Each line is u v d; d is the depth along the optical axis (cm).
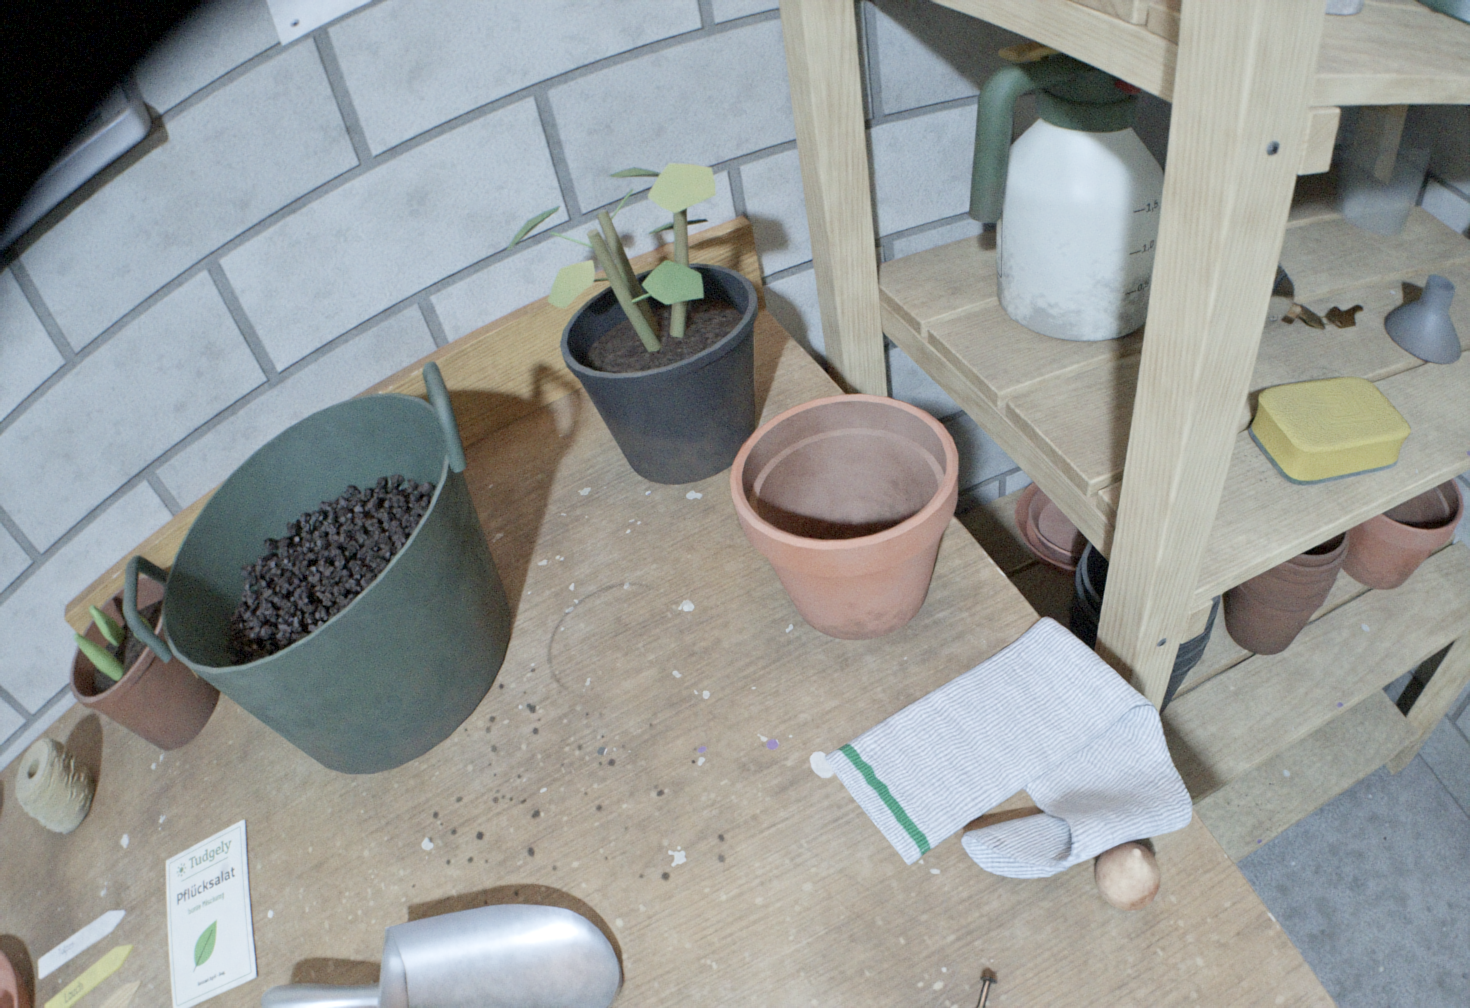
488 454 68.0
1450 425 66.3
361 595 42.9
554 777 55.1
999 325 71.4
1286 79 27.1
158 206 37.4
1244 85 27.0
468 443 68.5
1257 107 28.0
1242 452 64.5
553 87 48.8
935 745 54.6
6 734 57.3
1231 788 134.2
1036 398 67.2
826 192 63.8
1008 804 53.2
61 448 45.1
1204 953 49.2
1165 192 34.8
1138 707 53.5
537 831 53.6
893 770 54.0
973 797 53.1
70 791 53.2
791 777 54.4
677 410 57.3
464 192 52.2
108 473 49.8
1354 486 63.1
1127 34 34.0
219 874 52.8
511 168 52.7
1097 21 34.9
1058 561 107.6
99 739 59.0
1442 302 66.1
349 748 51.9
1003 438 70.7
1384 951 136.0
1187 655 85.7
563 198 57.2
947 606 59.1
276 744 57.4
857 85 56.3
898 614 56.6
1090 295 65.2
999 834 49.8
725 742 55.6
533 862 52.8
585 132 53.4
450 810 54.5
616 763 55.3
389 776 55.7
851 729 55.6
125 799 56.3
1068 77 50.9
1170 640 62.1
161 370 47.2
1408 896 139.5
